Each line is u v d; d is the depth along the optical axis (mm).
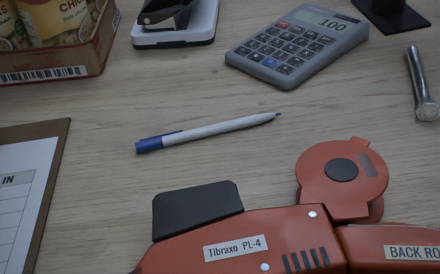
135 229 379
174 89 529
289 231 315
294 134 447
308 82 511
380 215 357
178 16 615
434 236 306
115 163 443
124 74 565
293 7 655
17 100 545
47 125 495
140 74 561
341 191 337
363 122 450
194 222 325
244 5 677
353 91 490
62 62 555
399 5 588
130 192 411
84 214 397
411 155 410
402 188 382
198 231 322
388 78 501
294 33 563
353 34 543
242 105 492
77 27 547
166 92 526
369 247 304
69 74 561
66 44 539
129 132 477
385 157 411
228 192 342
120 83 551
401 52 537
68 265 359
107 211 397
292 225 319
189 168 427
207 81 534
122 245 368
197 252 310
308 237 311
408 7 608
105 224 386
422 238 305
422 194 375
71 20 539
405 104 464
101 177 430
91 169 440
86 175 434
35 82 567
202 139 456
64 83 564
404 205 369
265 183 402
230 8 674
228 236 317
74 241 376
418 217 359
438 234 307
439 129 431
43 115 517
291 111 475
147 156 446
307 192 339
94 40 559
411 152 413
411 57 507
